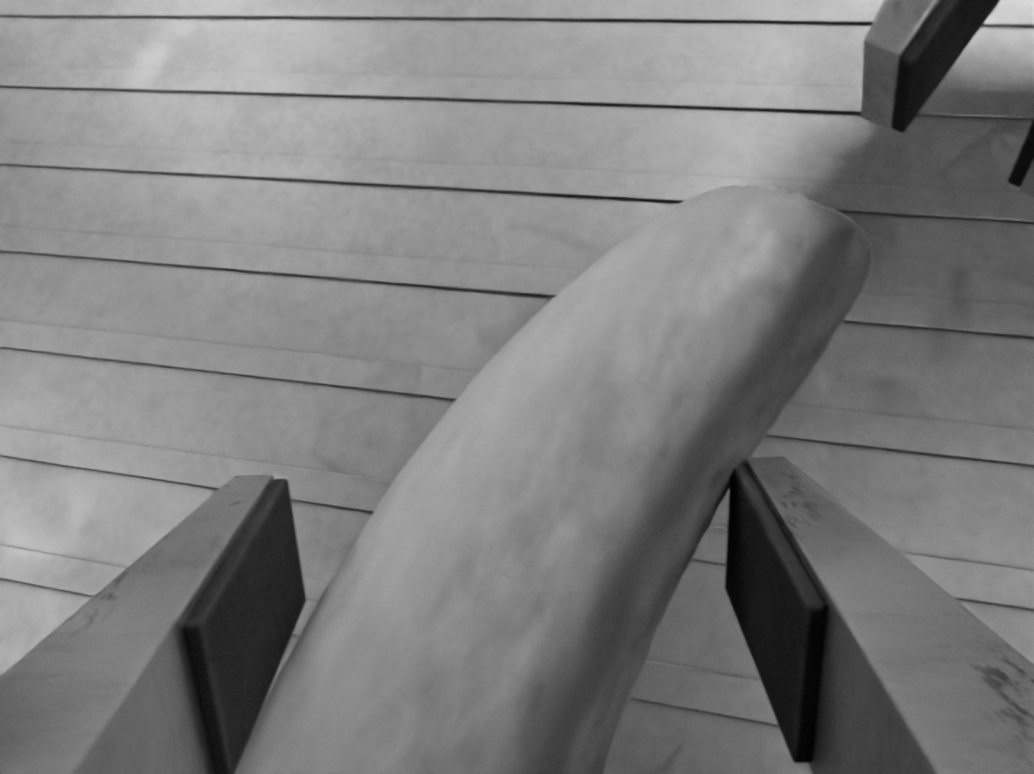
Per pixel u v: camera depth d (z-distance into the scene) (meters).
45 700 0.070
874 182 0.310
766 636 0.095
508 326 0.313
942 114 0.314
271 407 0.317
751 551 0.100
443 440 0.107
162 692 0.077
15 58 0.416
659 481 0.101
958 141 0.310
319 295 0.332
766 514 0.096
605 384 0.103
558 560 0.096
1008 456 0.264
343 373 0.316
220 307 0.338
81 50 0.410
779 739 0.246
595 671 0.096
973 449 0.267
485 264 0.323
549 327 0.110
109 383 0.333
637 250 0.113
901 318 0.287
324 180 0.352
